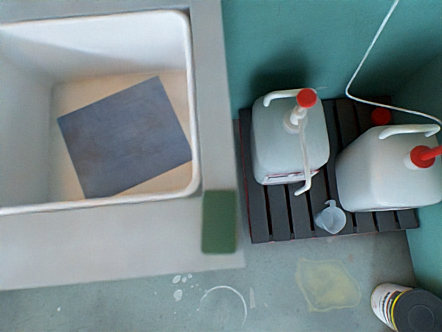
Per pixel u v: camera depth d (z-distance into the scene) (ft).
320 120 3.104
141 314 4.204
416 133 3.045
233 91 3.840
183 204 1.567
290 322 4.163
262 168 3.132
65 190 2.250
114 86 2.423
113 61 2.245
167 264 1.505
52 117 2.372
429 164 2.742
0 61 1.921
